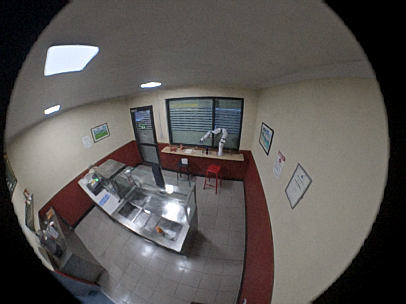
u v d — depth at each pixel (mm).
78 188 1451
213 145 2784
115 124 2608
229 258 1140
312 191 416
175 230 1128
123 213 1220
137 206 1312
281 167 951
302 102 580
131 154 3390
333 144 283
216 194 2576
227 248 1326
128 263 898
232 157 2437
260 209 1271
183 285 715
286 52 308
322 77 276
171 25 238
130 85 1323
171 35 315
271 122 1312
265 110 1545
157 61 632
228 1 105
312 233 260
